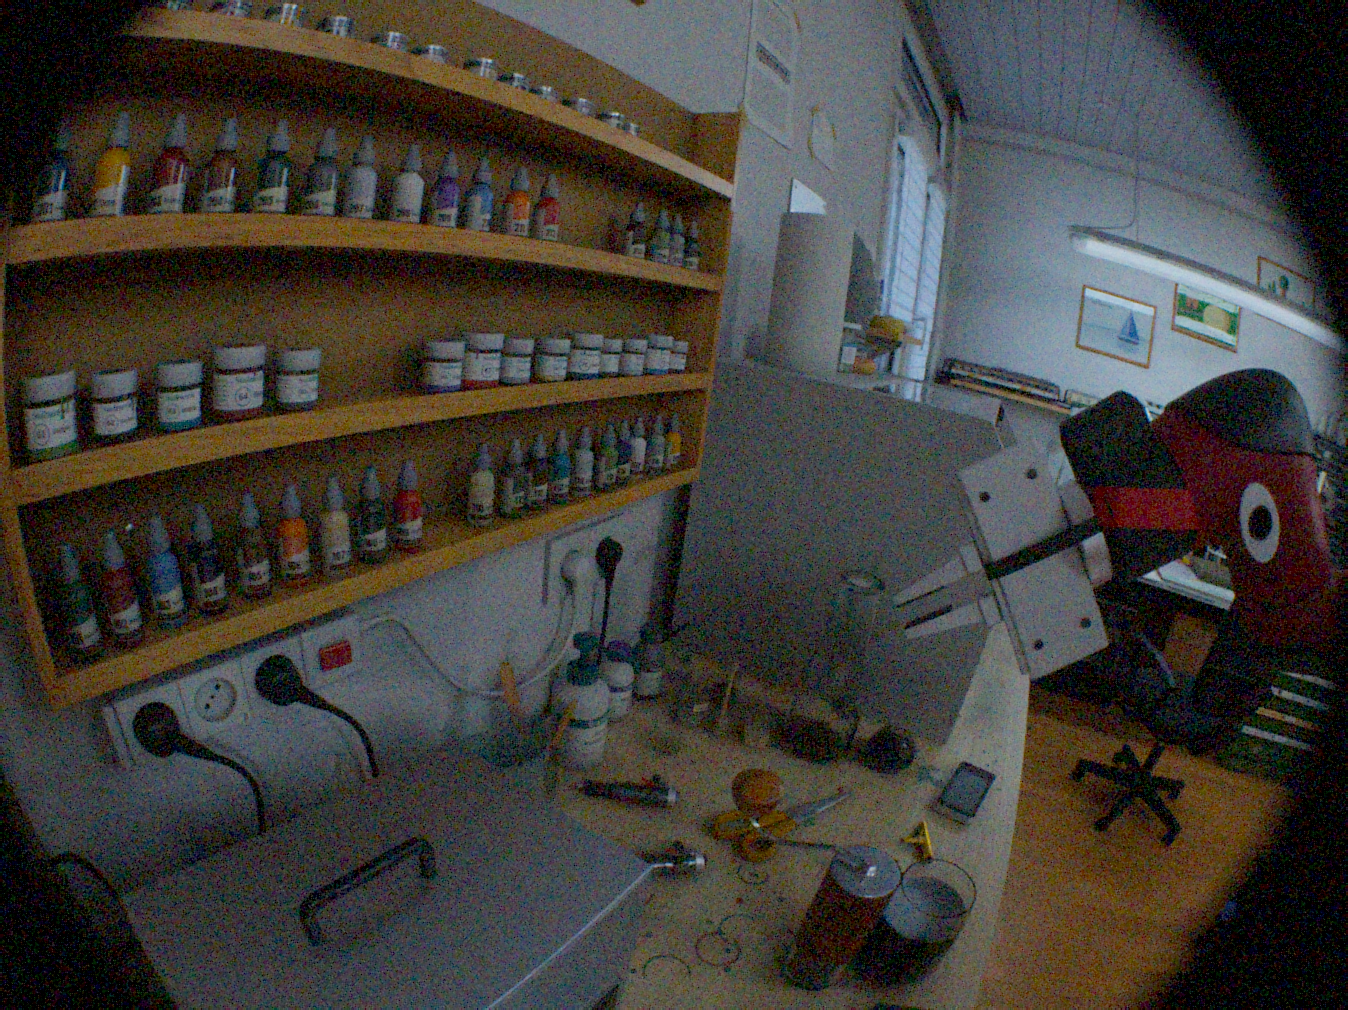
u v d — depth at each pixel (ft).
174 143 0.817
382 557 1.611
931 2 4.836
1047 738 7.122
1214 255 6.661
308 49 0.903
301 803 1.706
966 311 9.515
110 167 0.709
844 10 3.721
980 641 2.498
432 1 1.288
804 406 2.745
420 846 0.920
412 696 2.078
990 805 2.226
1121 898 4.217
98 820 1.044
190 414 1.045
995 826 2.098
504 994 0.755
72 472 0.783
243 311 1.224
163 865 1.232
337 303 1.447
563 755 2.310
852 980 1.452
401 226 1.288
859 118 4.465
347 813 1.061
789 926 1.676
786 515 2.897
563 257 1.782
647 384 2.356
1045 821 5.562
